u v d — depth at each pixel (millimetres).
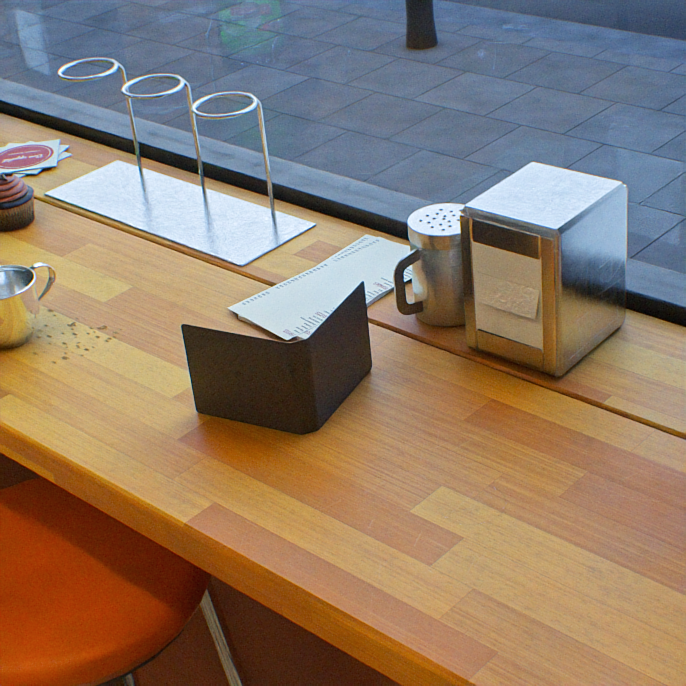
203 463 1172
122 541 1543
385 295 1399
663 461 1112
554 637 951
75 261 1535
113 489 1157
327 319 1178
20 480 2126
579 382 1226
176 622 1457
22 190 1617
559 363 1224
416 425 1191
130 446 1205
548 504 1078
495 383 1236
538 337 1220
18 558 1535
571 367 1248
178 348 1345
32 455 1235
